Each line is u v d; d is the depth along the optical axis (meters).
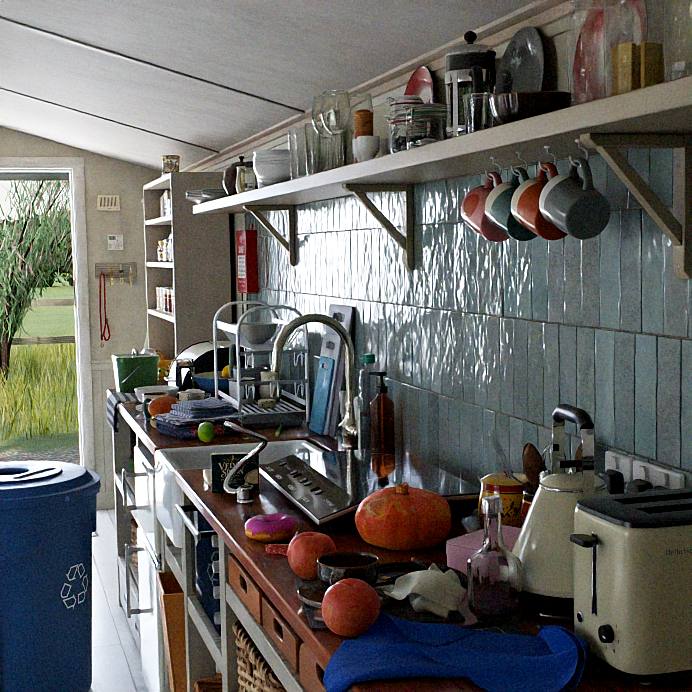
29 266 12.369
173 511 3.021
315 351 3.902
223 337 5.160
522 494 2.205
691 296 1.770
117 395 4.489
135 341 6.698
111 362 6.649
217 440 3.456
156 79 3.872
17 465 3.954
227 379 4.255
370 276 3.293
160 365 5.463
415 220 2.920
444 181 2.719
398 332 3.079
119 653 4.285
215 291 5.135
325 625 1.718
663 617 1.442
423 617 1.746
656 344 1.872
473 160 2.186
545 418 2.265
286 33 2.843
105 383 6.659
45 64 4.117
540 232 1.880
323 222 3.735
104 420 6.673
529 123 1.789
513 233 1.983
